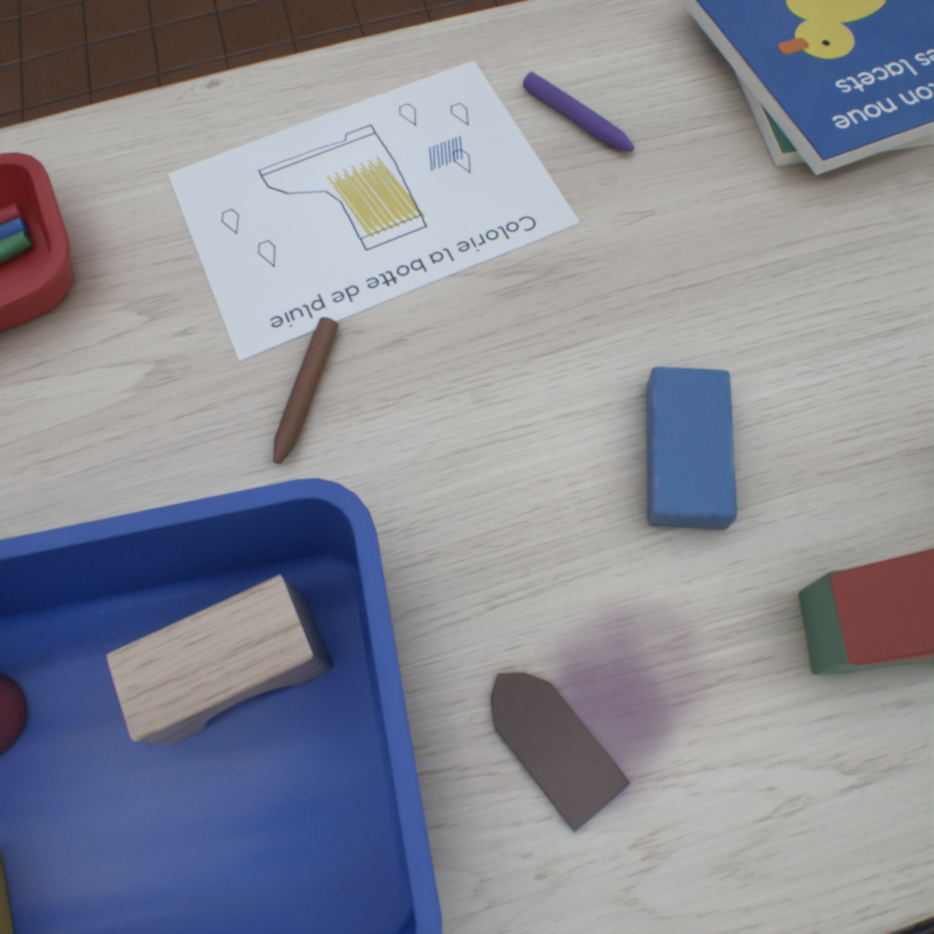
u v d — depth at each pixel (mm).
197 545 341
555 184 463
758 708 348
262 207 465
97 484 402
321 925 317
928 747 338
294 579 374
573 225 452
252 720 350
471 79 498
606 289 435
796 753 340
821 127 437
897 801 330
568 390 412
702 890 321
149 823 335
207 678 319
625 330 424
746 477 390
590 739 342
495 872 327
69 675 361
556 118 484
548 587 373
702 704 349
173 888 325
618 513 385
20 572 330
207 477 401
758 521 381
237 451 406
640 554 377
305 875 325
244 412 415
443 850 331
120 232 464
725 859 325
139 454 408
